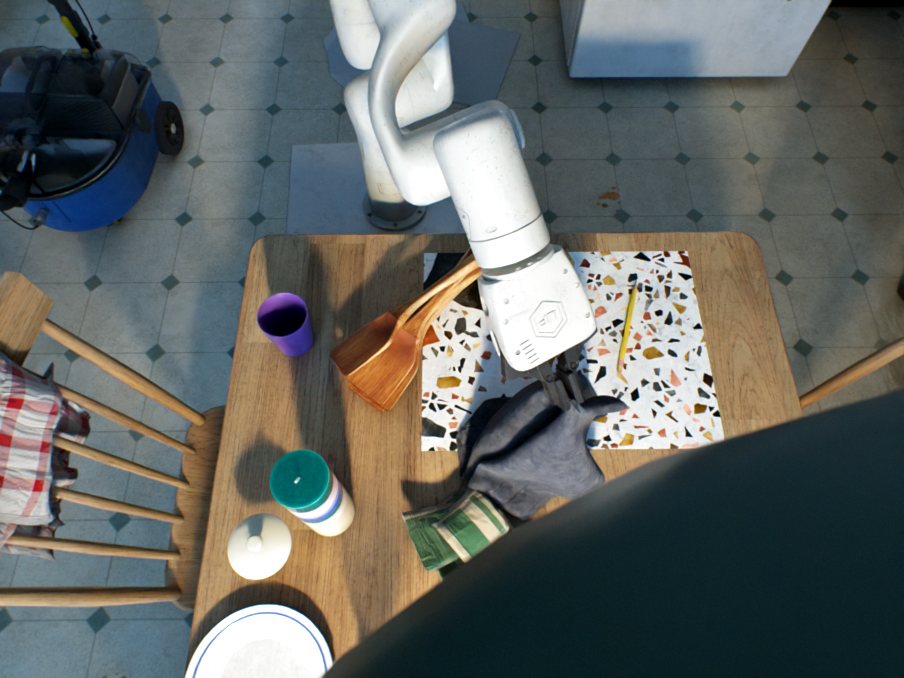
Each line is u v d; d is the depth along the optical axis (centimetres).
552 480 79.0
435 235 106.3
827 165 208.5
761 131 214.8
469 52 229.7
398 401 93.6
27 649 146.4
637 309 100.3
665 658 5.6
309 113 217.9
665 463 8.8
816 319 183.9
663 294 101.4
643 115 217.8
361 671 7.1
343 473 89.0
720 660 5.4
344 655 9.2
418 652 6.7
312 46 232.0
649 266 103.7
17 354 85.0
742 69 216.9
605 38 205.1
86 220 182.6
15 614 149.6
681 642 5.7
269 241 105.7
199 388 174.2
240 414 92.7
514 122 62.7
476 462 85.4
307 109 218.7
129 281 188.9
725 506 6.9
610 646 5.8
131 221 198.3
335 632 80.2
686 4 194.4
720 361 96.5
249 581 82.8
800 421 8.2
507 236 58.0
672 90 222.9
